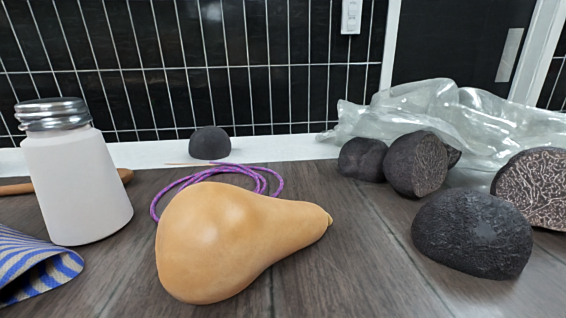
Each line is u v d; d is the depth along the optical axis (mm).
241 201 133
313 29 1202
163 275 117
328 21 1195
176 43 1171
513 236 143
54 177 168
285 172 308
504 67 1461
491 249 144
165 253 115
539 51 1350
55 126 163
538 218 189
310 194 256
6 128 1242
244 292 150
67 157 169
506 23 1373
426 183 234
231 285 119
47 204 174
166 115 1288
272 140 442
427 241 167
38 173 167
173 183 279
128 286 156
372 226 205
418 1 1293
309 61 1255
